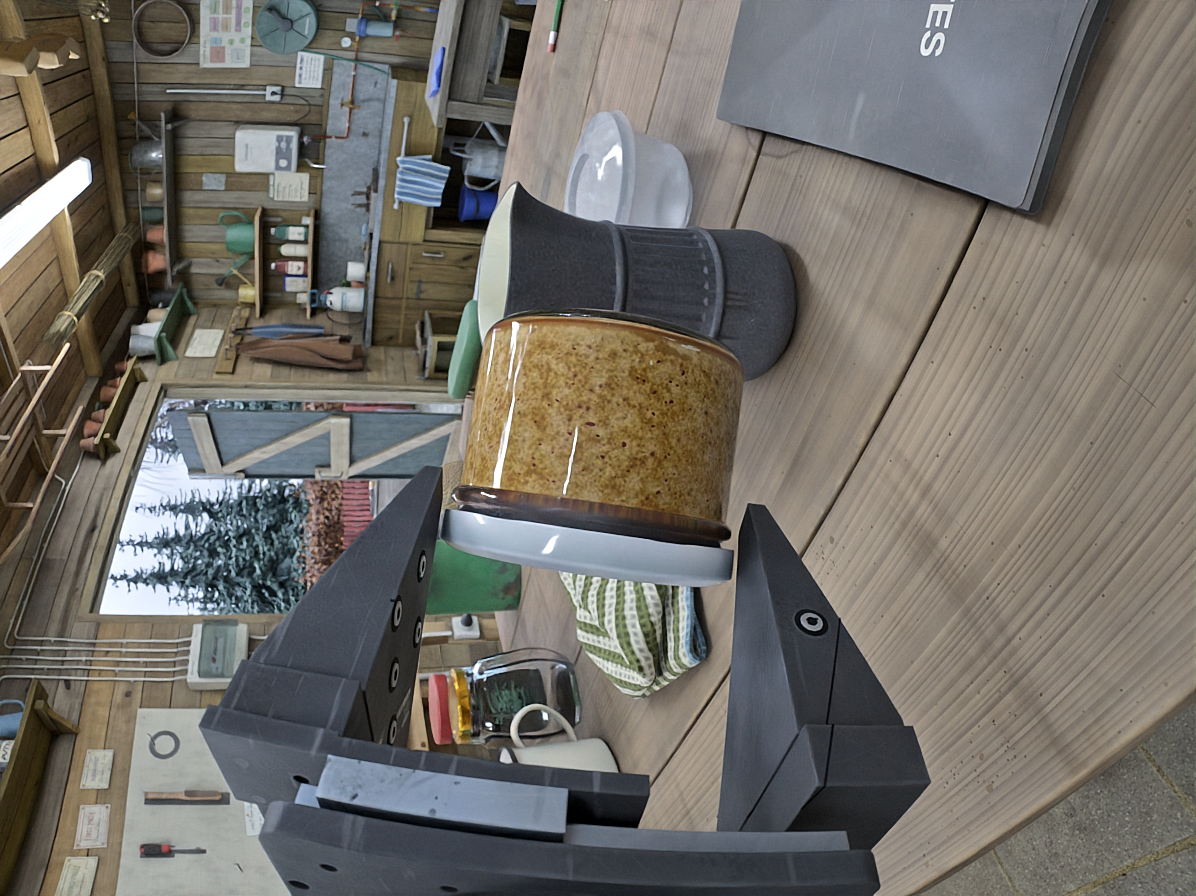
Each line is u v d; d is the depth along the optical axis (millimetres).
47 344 2842
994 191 180
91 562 2491
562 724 520
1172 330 138
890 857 228
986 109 178
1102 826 760
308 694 115
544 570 671
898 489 241
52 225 2797
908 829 222
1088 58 150
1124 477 153
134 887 1602
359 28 3358
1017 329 189
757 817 138
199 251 4035
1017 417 190
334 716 112
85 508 2697
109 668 2154
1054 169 168
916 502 232
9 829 1544
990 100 176
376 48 3566
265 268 4266
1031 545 184
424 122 3466
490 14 1502
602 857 94
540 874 90
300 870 96
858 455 265
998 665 193
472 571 737
